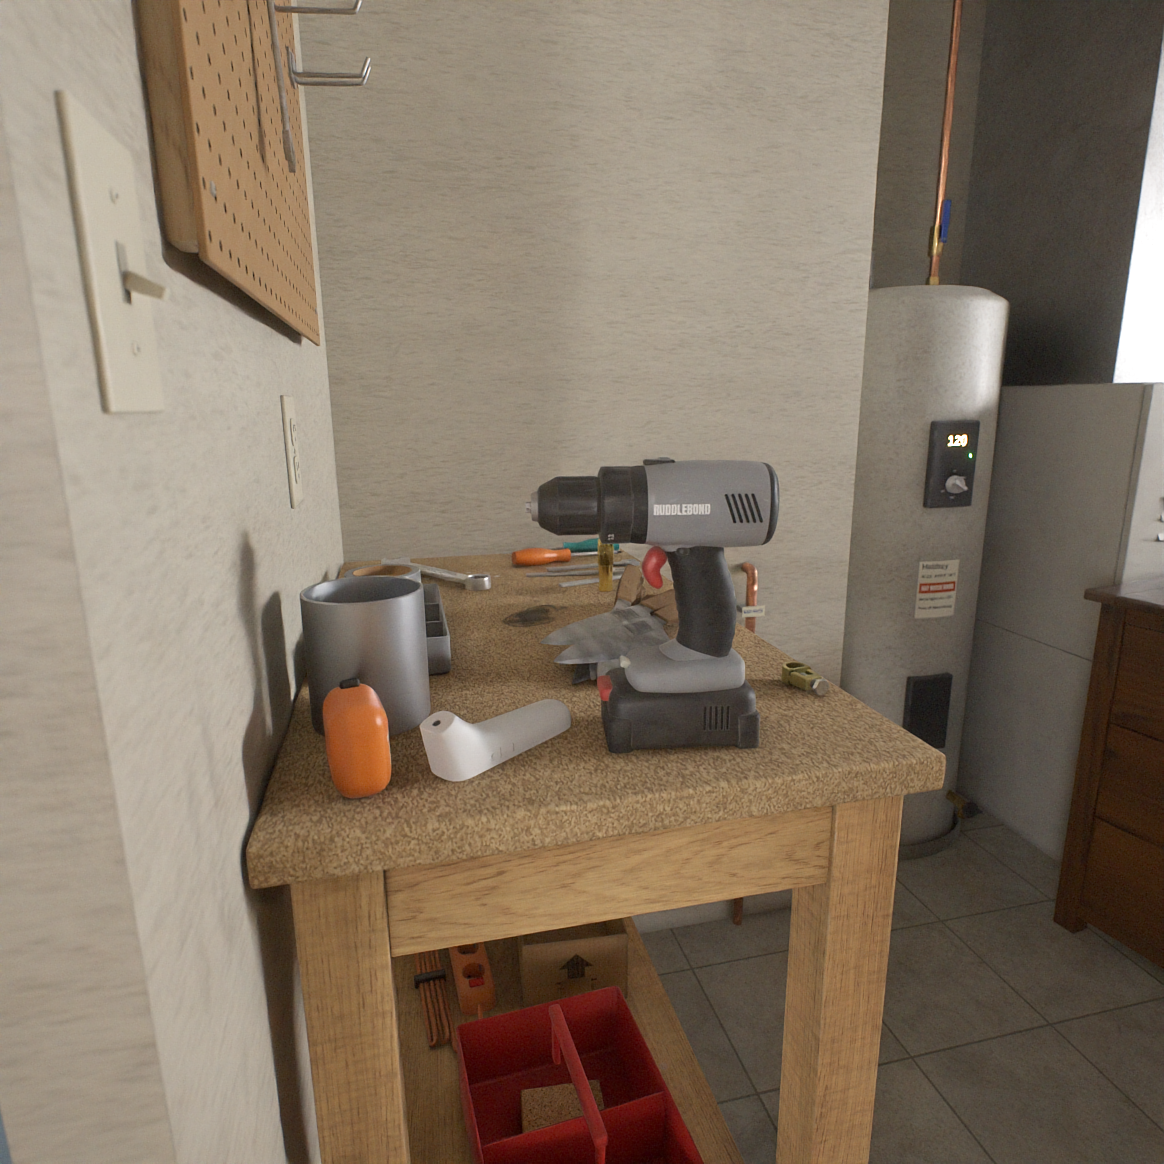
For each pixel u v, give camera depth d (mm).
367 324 1296
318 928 508
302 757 584
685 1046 1134
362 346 1301
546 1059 1097
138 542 324
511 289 1338
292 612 737
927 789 580
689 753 584
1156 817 1496
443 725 536
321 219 1244
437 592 933
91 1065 303
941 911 1761
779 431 1519
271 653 614
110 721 283
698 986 1542
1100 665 1564
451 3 1220
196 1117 352
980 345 1708
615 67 1299
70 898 286
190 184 389
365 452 1341
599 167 1328
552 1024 981
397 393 1332
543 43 1264
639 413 1443
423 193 1271
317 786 539
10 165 234
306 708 679
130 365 316
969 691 2215
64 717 272
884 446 1754
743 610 1542
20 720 269
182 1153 330
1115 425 1712
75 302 275
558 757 580
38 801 276
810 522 1580
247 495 559
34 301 244
